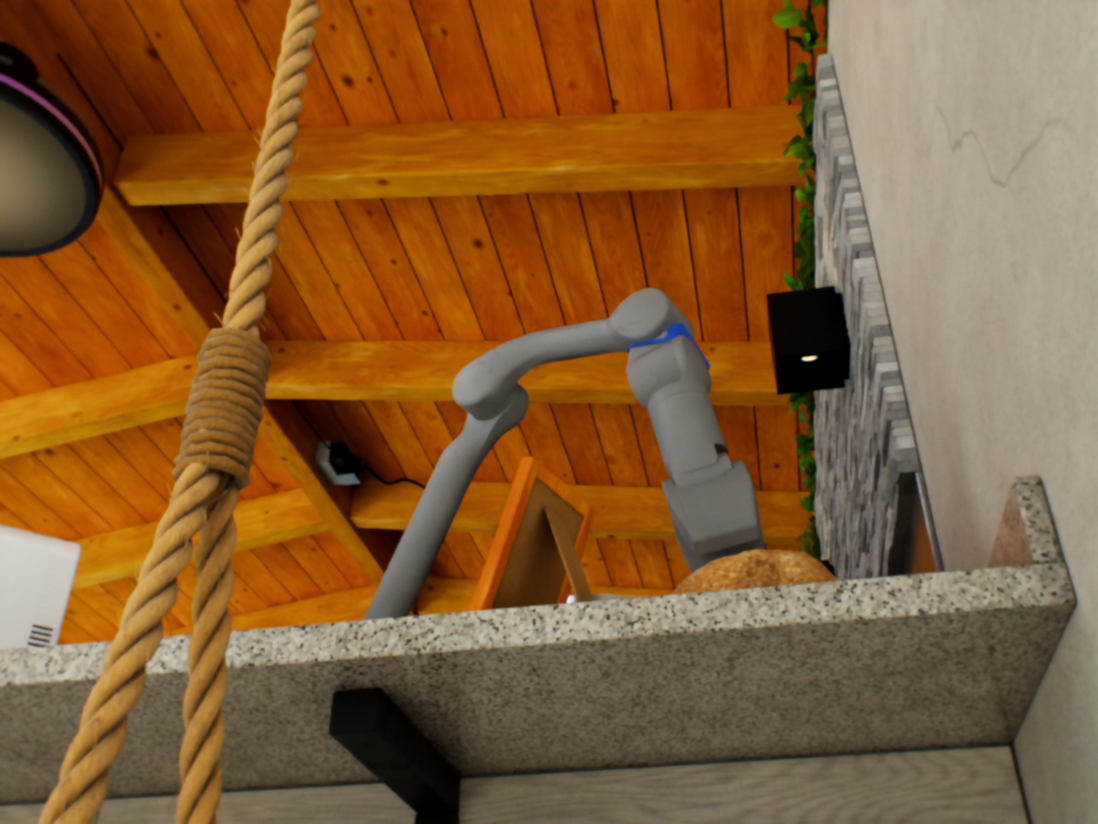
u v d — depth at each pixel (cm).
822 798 99.1
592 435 352.9
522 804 103.7
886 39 124.1
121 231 269.8
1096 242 63.2
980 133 86.8
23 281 302.6
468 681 86.0
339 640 83.0
